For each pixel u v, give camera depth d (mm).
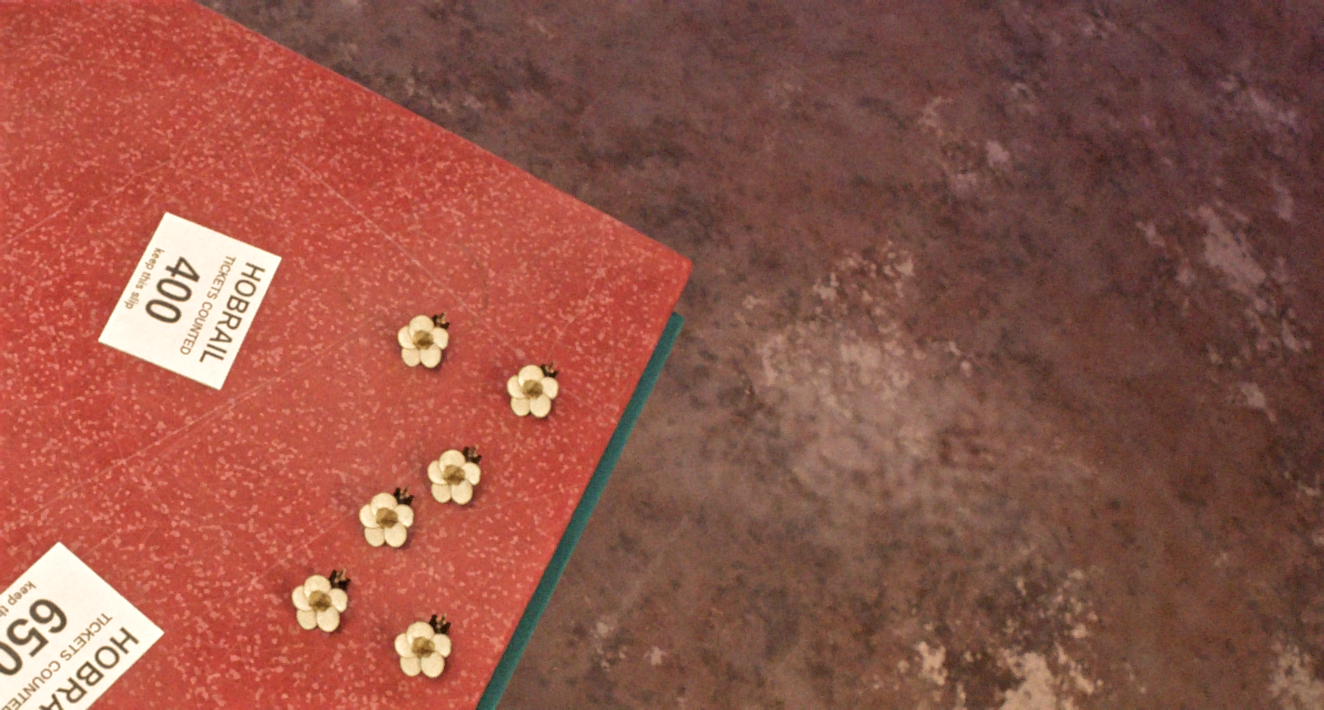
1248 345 2135
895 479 1906
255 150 719
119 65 731
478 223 721
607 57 2166
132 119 716
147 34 743
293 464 645
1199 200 2262
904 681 1773
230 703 592
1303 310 2194
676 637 1751
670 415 1893
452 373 679
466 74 2103
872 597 1819
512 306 701
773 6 2282
